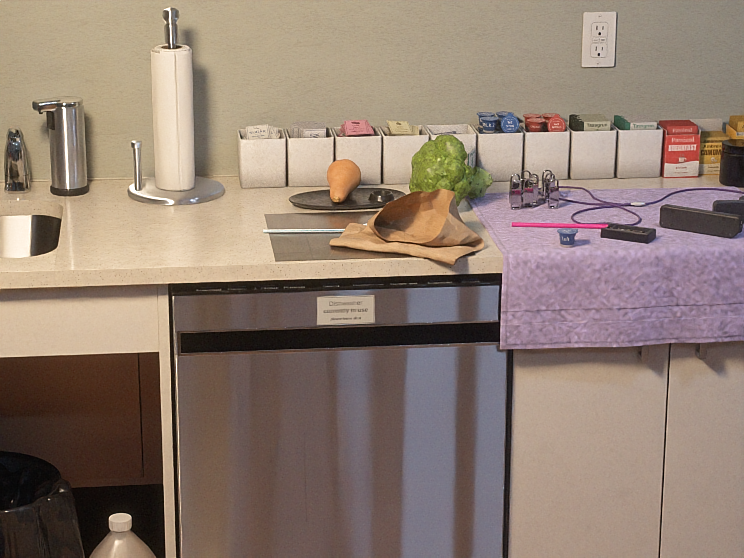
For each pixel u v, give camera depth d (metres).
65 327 3.358
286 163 3.886
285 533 3.498
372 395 3.438
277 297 3.363
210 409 3.410
